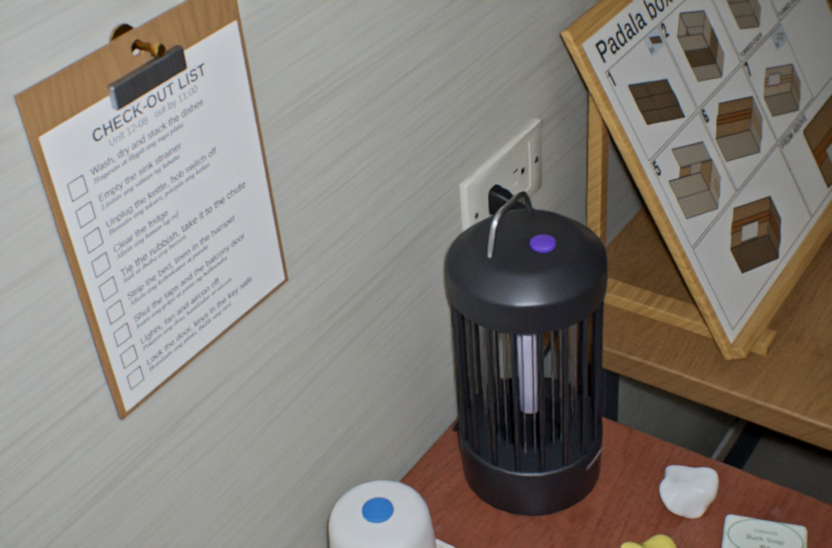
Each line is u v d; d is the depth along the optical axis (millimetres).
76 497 669
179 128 632
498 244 827
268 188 713
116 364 647
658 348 1078
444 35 848
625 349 1081
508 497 919
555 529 918
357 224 827
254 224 712
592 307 819
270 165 725
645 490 943
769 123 1134
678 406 1661
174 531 756
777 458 2023
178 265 665
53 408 632
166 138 626
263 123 707
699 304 1017
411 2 800
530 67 975
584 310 813
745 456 1816
